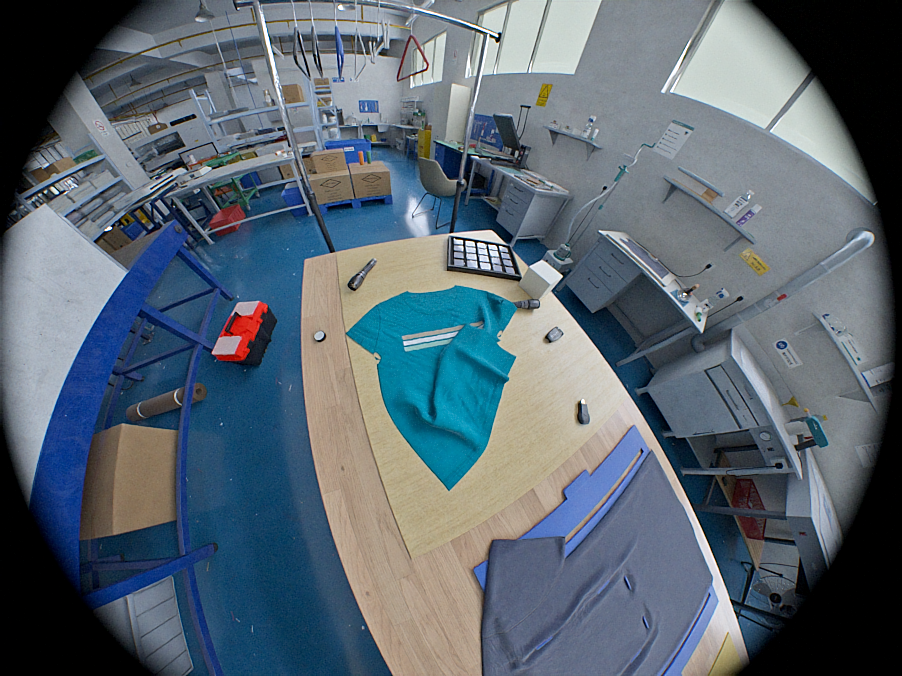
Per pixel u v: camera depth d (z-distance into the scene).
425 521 0.273
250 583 0.435
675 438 1.143
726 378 0.692
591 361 0.514
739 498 0.599
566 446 0.372
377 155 4.721
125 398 0.666
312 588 0.510
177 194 1.116
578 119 1.367
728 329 0.828
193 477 0.626
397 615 0.174
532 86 1.548
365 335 0.463
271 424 0.920
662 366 1.394
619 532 0.257
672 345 1.354
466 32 1.715
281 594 0.452
